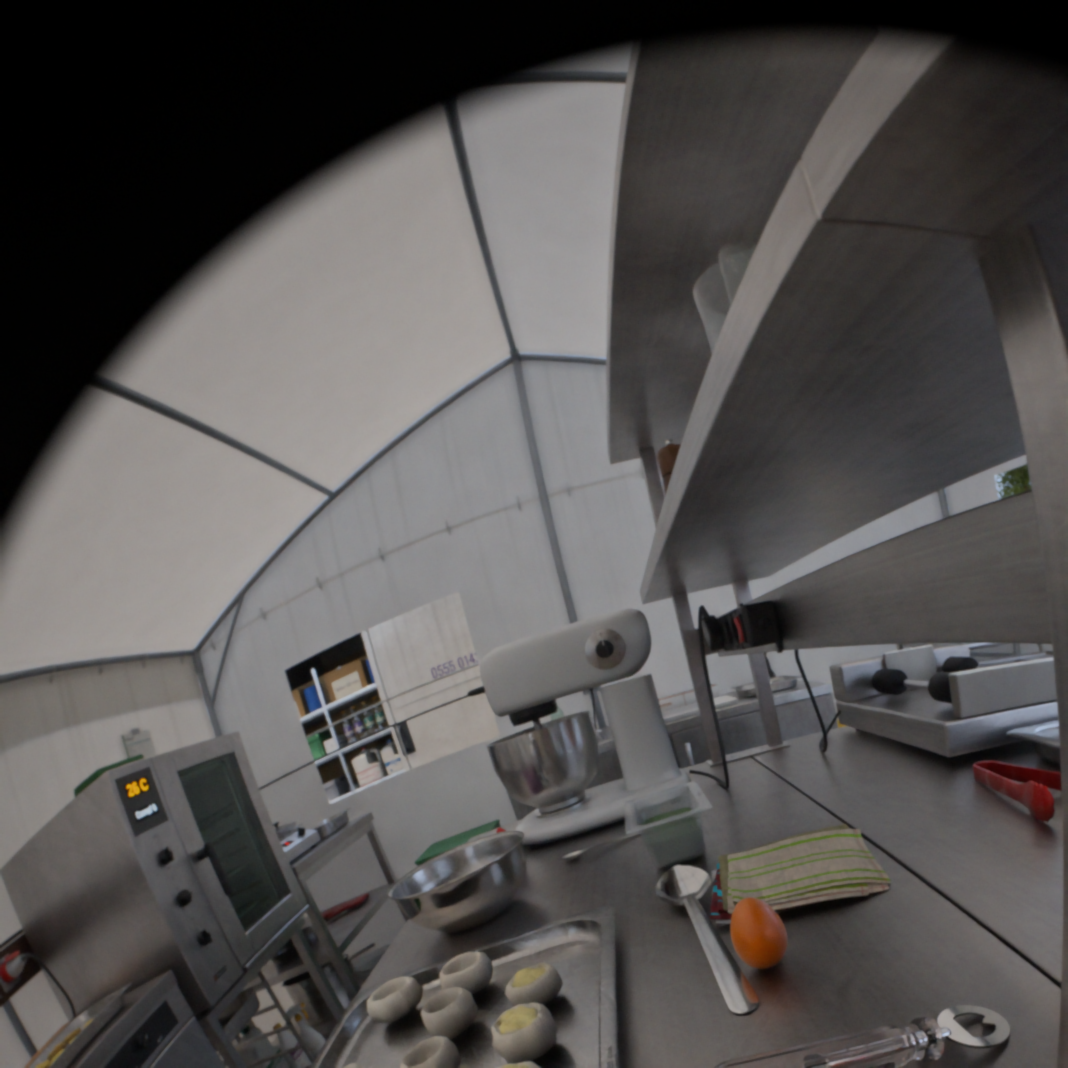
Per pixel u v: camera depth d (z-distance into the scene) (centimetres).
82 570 75.9
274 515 160.1
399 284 91.4
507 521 224.1
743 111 15.4
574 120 48.1
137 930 99.3
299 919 177.0
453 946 66.7
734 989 45.7
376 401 146.4
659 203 25.8
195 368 57.3
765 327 15.4
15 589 49.0
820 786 93.0
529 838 96.6
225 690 203.1
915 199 8.1
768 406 23.8
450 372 164.4
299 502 168.3
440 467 200.6
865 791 86.1
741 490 40.6
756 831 79.3
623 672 94.4
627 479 232.6
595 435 217.8
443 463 200.2
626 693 96.3
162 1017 96.9
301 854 200.7
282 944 162.9
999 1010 38.0
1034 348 11.9
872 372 21.0
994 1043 34.4
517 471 214.6
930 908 51.7
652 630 270.1
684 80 11.0
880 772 93.9
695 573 85.4
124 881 93.5
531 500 223.1
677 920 59.7
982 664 234.5
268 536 169.5
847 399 24.3
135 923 98.5
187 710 184.3
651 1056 40.9
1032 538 24.7
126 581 102.7
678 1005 46.0
